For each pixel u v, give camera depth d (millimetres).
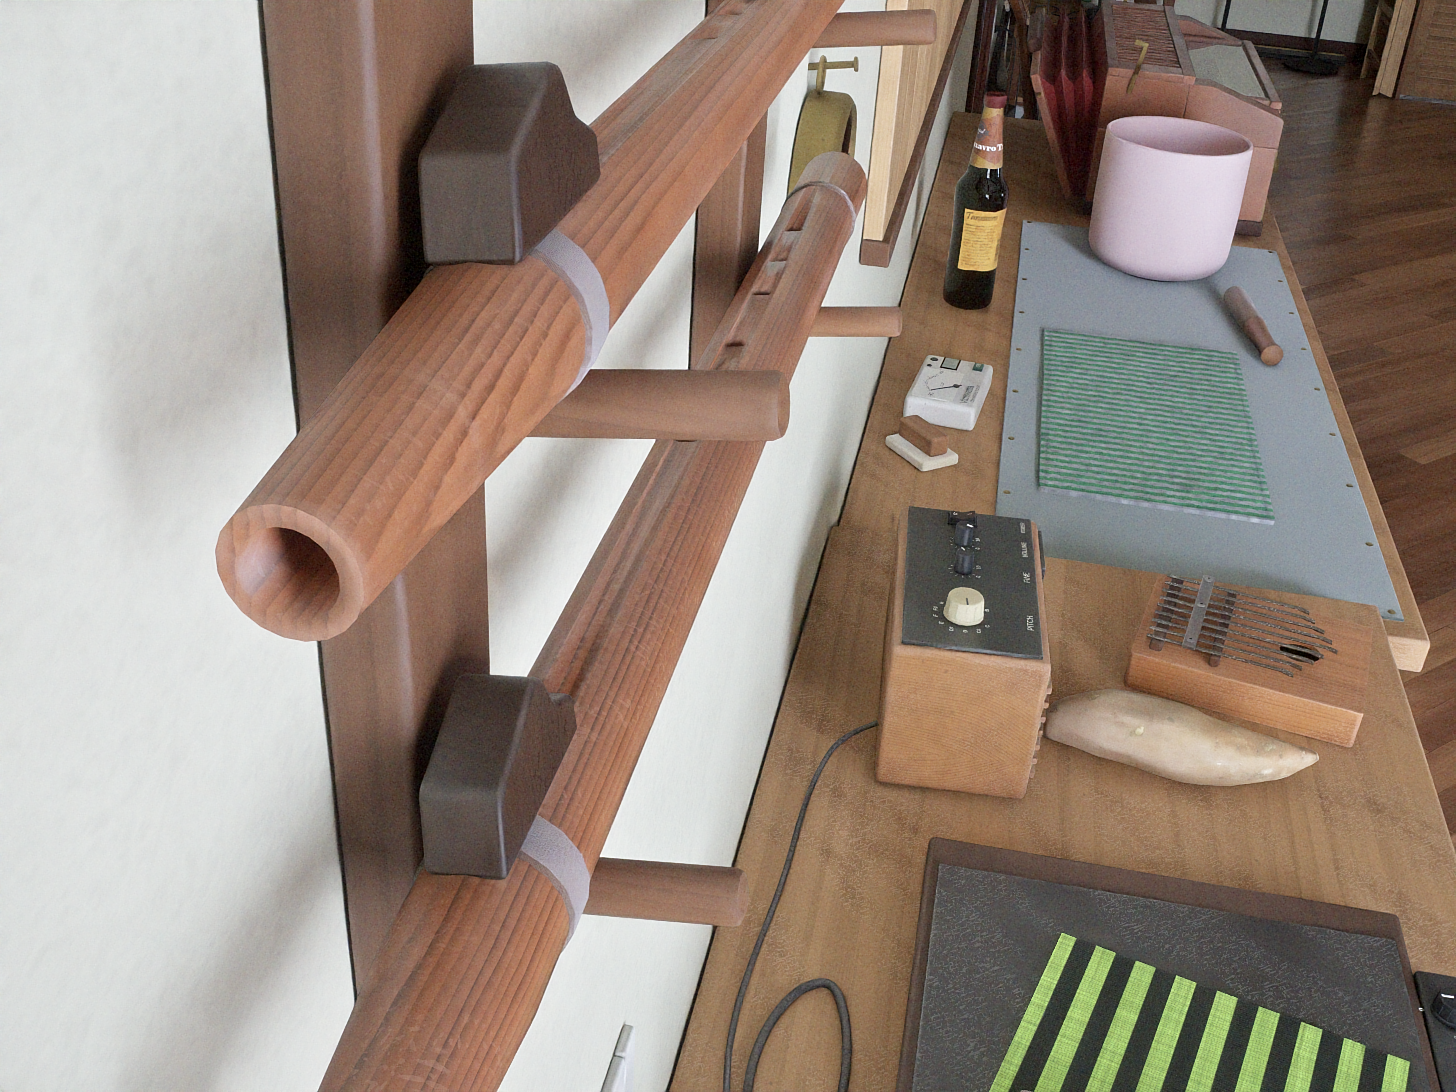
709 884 304
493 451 206
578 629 337
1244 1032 851
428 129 238
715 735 825
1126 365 1833
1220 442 1664
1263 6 7312
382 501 179
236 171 216
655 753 643
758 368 469
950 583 1075
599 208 258
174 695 221
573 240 244
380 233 227
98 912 208
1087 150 2308
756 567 894
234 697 241
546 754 285
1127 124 2130
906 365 1814
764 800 1053
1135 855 1024
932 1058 827
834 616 1259
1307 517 1534
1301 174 5545
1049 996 868
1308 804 1080
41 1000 197
